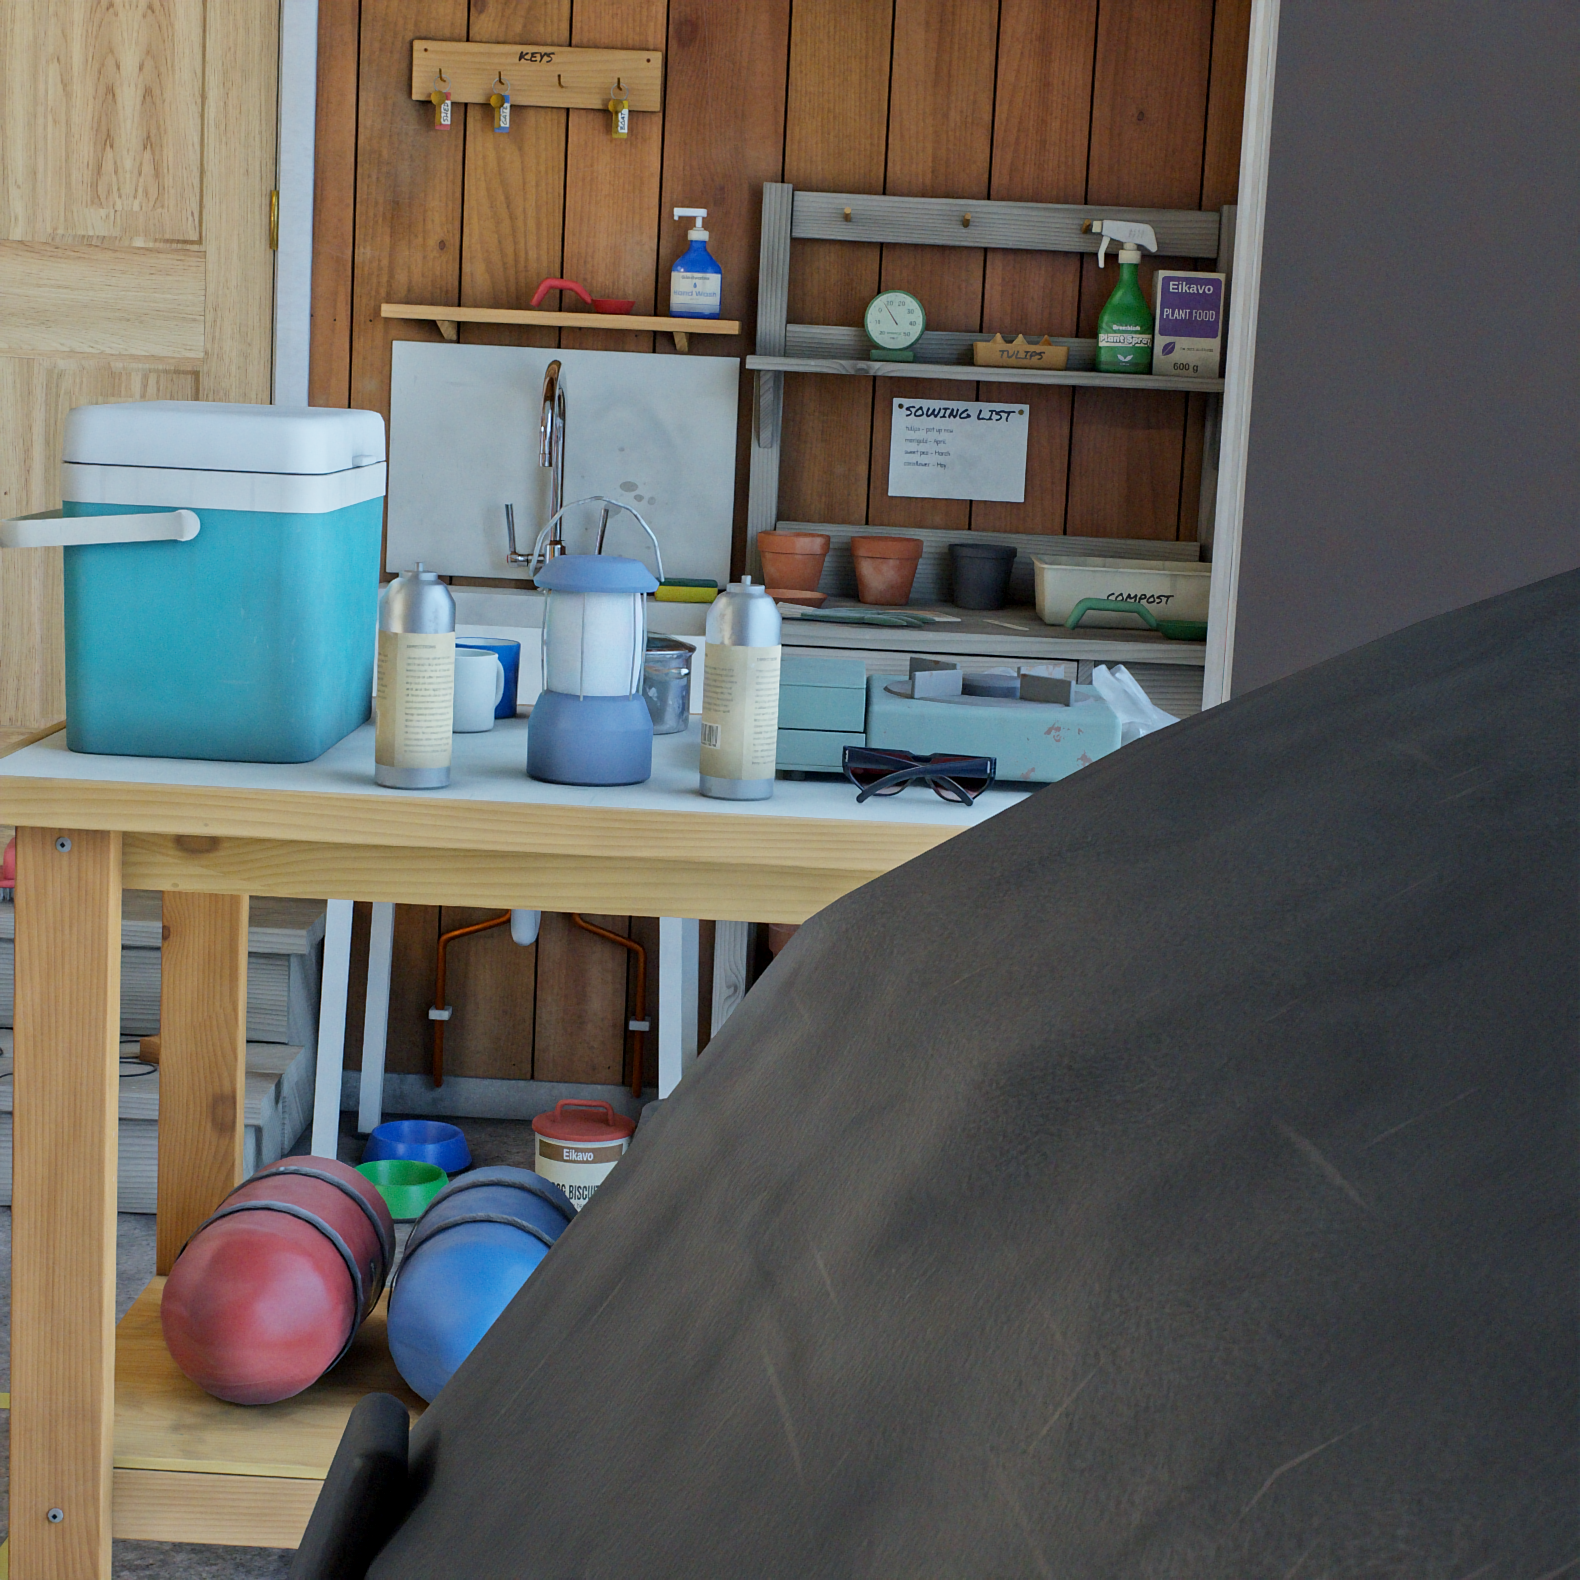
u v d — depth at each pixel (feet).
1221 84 14.467
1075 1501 0.773
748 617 8.461
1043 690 9.158
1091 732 8.906
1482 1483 0.642
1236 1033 0.975
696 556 14.863
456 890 8.607
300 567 8.723
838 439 14.776
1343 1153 0.842
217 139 14.643
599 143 14.590
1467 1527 0.629
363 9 14.527
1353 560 2.175
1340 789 1.179
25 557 14.984
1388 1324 0.732
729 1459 1.029
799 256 14.646
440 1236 9.366
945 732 8.918
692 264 14.392
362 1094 14.818
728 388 14.733
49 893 8.514
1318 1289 0.770
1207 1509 0.709
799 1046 1.312
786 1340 1.061
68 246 14.743
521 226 14.661
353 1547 1.358
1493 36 2.118
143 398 14.859
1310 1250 0.794
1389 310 2.148
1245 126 2.228
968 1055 1.097
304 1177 9.789
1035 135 14.528
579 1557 1.101
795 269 14.656
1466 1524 0.630
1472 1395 0.680
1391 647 1.396
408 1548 1.320
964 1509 0.830
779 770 9.206
